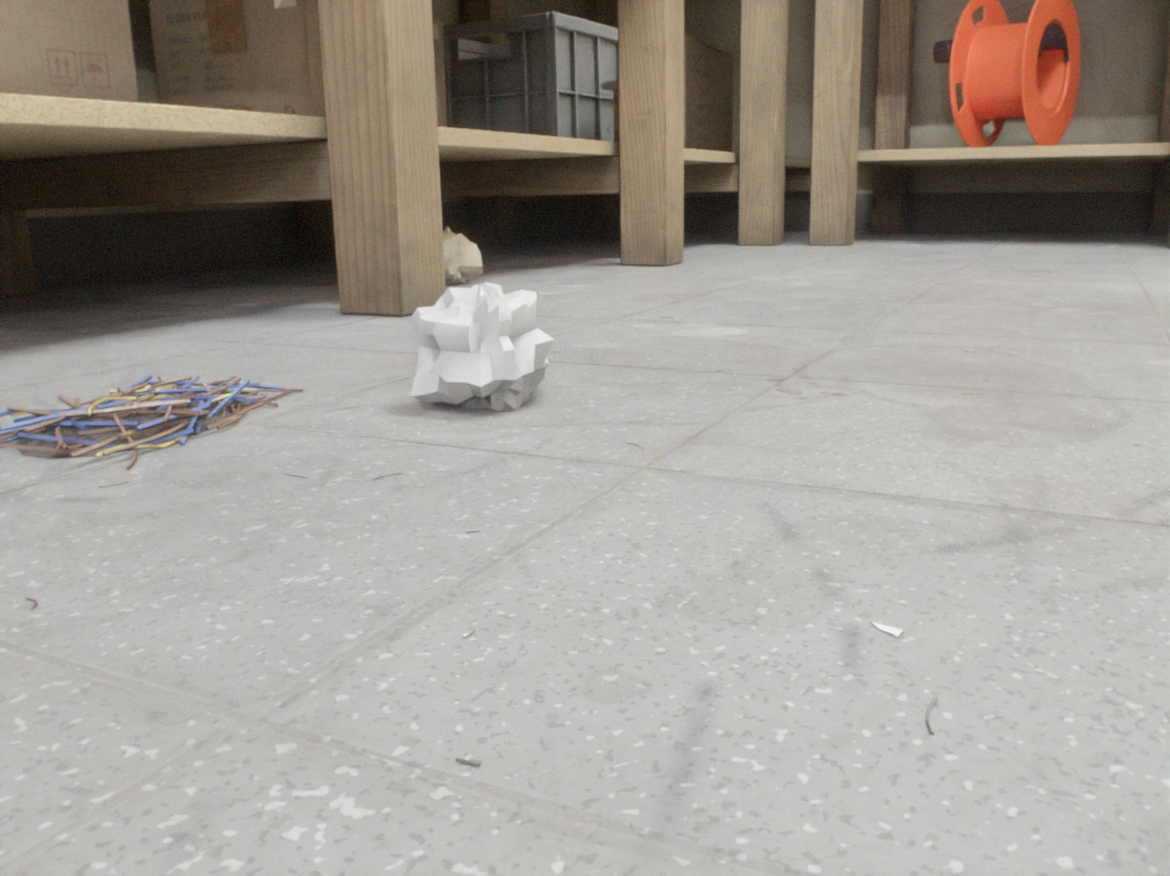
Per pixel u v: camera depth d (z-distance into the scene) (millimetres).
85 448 387
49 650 225
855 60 1726
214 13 1088
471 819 162
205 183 932
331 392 524
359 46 804
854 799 165
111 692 205
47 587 263
